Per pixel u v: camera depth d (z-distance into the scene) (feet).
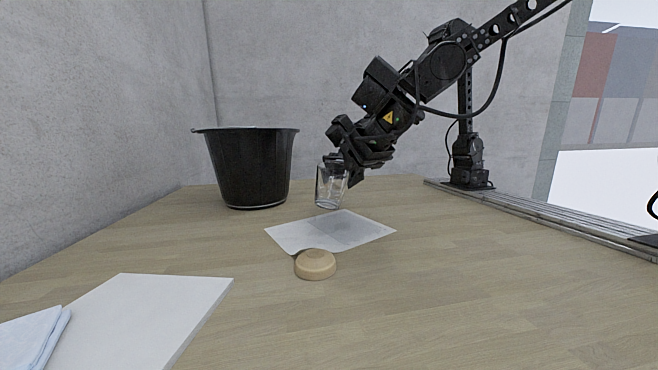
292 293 1.145
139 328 0.904
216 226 2.019
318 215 2.245
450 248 1.563
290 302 1.084
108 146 2.309
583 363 0.776
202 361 0.806
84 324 0.928
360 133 1.427
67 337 0.869
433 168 7.409
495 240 1.667
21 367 0.702
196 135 4.561
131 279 1.219
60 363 0.768
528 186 8.232
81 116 2.024
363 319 0.977
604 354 0.806
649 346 0.833
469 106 2.632
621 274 1.250
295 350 0.842
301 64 6.026
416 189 3.223
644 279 1.205
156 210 2.495
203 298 1.066
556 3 6.814
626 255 1.437
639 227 1.621
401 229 1.887
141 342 0.842
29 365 0.713
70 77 1.940
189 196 3.061
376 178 4.072
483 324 0.941
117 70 2.494
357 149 1.319
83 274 1.338
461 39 1.058
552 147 8.010
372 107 1.199
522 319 0.962
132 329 0.900
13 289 1.214
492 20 1.067
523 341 0.861
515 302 1.059
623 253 1.461
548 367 0.765
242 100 5.988
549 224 1.880
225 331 0.929
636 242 1.393
